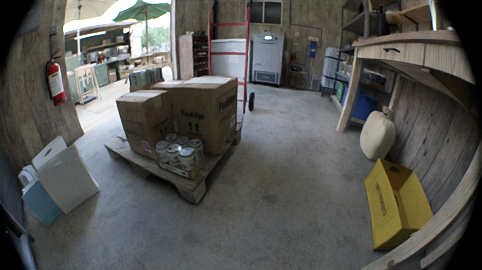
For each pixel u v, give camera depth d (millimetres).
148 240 454
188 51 2069
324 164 877
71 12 1033
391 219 340
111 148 755
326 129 1296
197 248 462
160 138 674
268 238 506
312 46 2232
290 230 530
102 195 584
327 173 807
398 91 786
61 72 654
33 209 201
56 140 494
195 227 538
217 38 2960
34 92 411
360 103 1265
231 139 880
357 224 498
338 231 492
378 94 1247
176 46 2052
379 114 842
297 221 563
